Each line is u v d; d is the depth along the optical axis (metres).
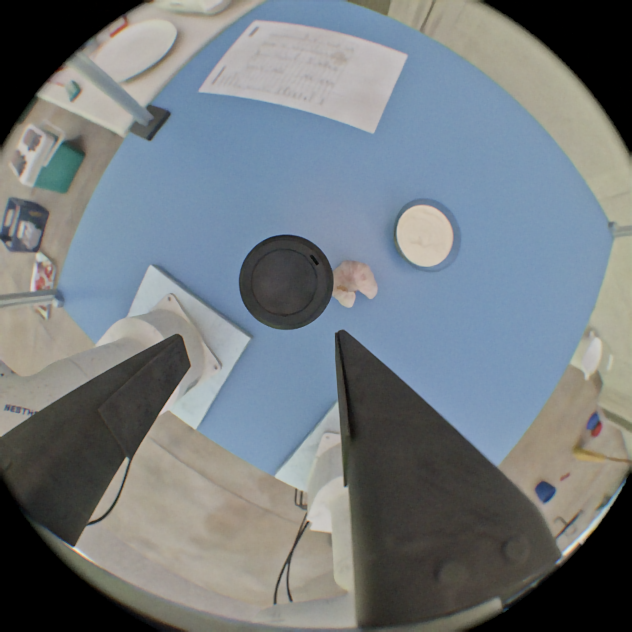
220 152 0.297
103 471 0.051
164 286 0.310
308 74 0.277
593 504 1.478
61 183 0.977
